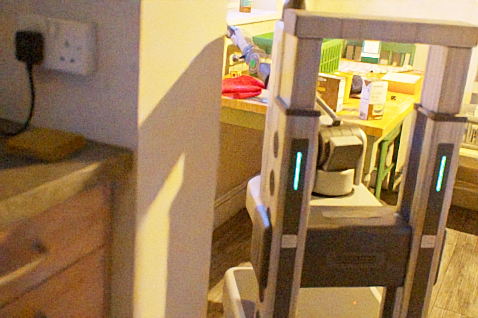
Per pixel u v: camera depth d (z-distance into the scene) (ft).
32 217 3.043
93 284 3.633
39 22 3.415
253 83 7.867
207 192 4.386
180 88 3.753
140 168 3.532
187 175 4.063
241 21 8.698
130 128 3.456
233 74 8.400
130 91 3.394
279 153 4.590
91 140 3.587
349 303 6.145
